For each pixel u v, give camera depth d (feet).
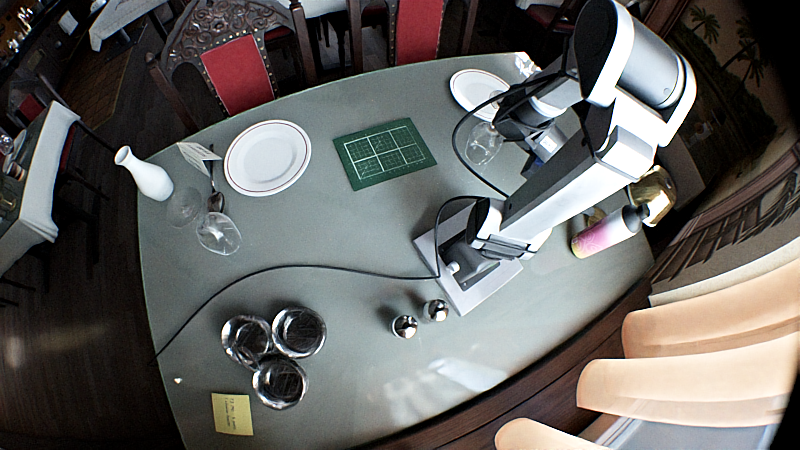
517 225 0.947
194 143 1.891
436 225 1.444
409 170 1.801
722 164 1.990
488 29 5.906
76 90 6.535
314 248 1.704
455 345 1.505
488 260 1.273
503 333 1.506
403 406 1.420
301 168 1.778
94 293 4.175
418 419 1.392
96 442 2.972
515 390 1.318
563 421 1.221
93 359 3.788
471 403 1.360
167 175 1.762
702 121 2.211
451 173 1.817
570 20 3.537
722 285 0.650
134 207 4.659
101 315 4.044
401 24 2.263
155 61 1.733
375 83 2.085
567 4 3.069
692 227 1.711
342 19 3.924
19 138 2.485
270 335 1.519
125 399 3.588
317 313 1.534
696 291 0.895
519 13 4.360
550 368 1.334
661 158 2.452
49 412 3.338
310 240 1.720
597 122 0.453
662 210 0.969
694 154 1.900
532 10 4.048
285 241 1.724
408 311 1.576
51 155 2.714
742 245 0.548
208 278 1.675
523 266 1.615
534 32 5.325
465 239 1.312
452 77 1.990
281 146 1.886
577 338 1.385
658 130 0.360
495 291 1.581
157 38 6.695
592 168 0.503
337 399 1.448
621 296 1.499
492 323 1.528
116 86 6.070
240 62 2.078
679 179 2.211
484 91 1.998
